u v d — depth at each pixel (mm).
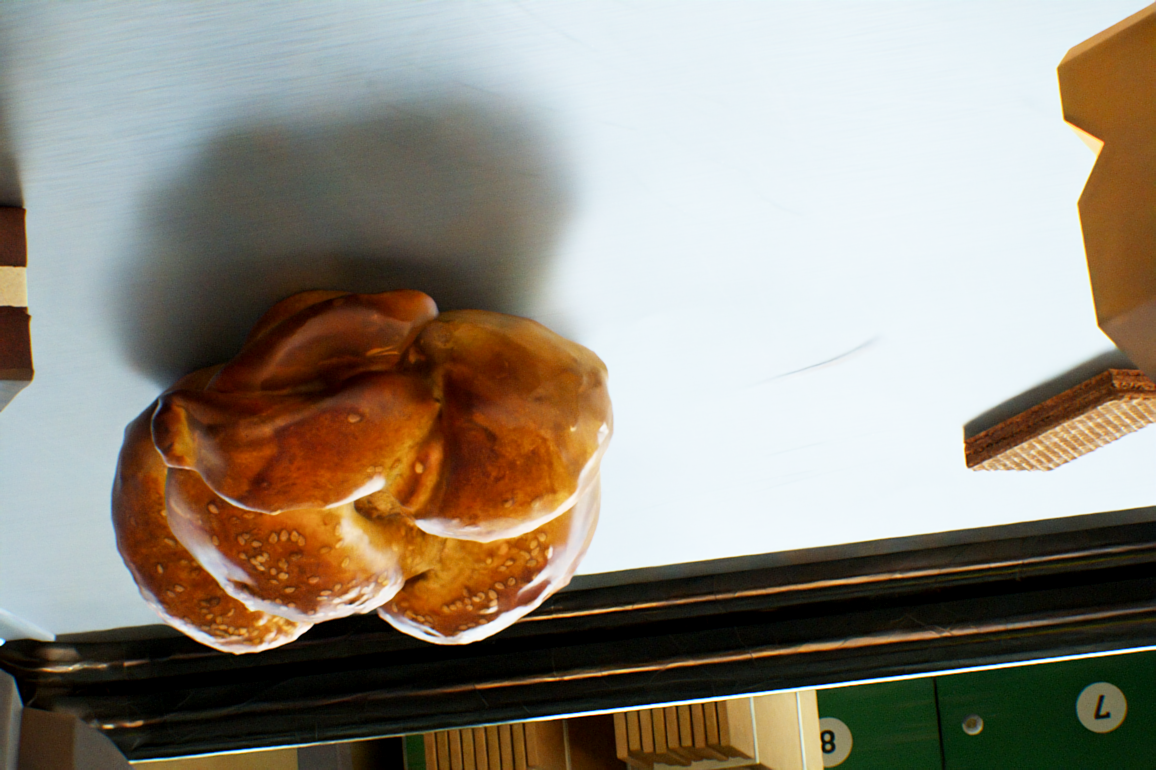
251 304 882
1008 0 708
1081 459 1149
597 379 873
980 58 743
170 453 869
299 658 1382
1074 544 1334
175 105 728
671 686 1352
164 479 934
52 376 934
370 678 1371
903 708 5219
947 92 763
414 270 865
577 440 867
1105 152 135
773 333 955
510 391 857
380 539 907
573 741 3293
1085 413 1039
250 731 1378
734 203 832
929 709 5208
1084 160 821
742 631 1350
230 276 856
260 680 1382
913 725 5209
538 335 869
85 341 902
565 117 759
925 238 875
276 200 799
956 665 1340
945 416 1071
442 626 943
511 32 703
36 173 764
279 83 721
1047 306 951
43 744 178
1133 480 1190
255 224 816
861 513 1204
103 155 756
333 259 849
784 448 1095
